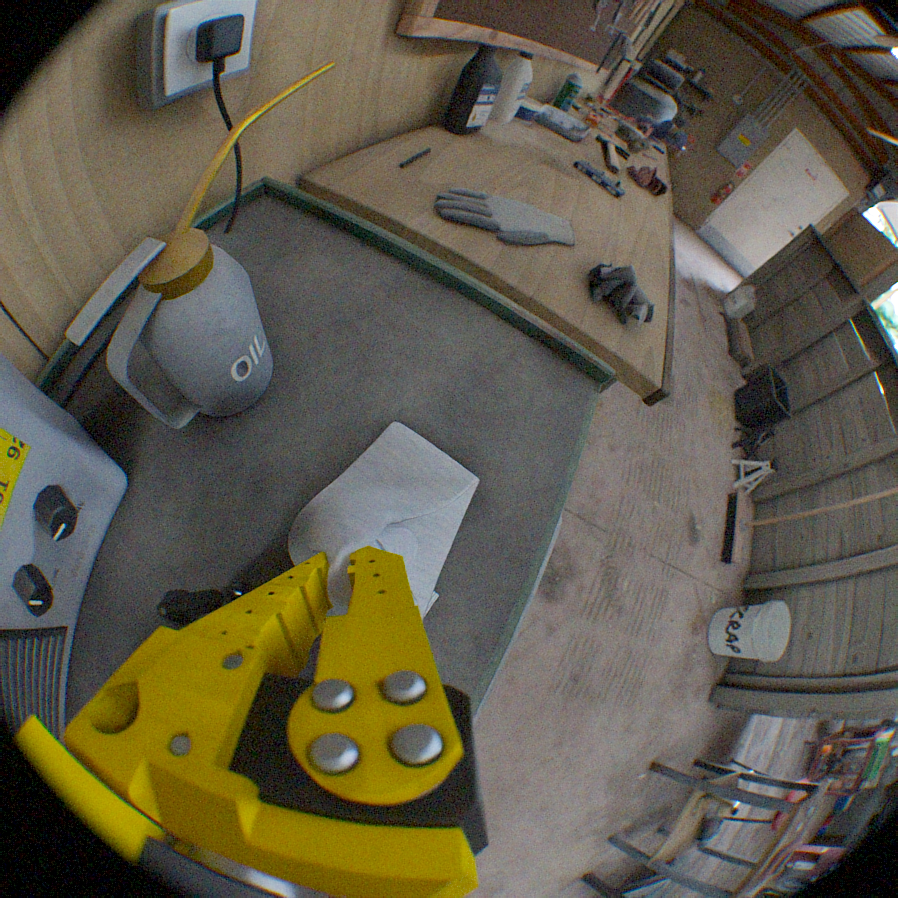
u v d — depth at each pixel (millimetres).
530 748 879
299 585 77
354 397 244
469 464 255
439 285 316
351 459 226
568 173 646
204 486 179
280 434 213
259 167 297
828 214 2314
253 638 52
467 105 496
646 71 1454
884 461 994
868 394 1228
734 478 1830
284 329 243
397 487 217
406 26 259
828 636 863
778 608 1155
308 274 270
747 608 1230
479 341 305
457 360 288
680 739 1029
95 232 141
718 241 3510
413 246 303
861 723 1174
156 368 190
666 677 1158
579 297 443
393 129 479
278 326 242
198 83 114
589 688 1048
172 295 112
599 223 574
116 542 135
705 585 1430
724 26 1315
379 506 162
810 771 852
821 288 1860
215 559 165
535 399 301
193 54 84
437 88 474
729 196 2970
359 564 92
